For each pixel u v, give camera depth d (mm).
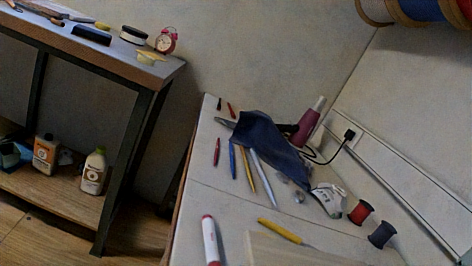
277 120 1256
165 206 1331
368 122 932
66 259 849
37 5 639
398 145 748
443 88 645
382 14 801
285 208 529
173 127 1231
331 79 1186
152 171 1325
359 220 620
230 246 349
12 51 991
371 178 806
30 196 824
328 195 603
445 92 634
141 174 1328
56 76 1072
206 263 300
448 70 644
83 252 919
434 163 598
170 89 1152
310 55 1132
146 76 638
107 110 1167
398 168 666
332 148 1094
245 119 719
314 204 618
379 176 723
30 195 827
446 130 595
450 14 511
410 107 753
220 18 1038
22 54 1005
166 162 1309
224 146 676
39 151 915
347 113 1089
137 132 736
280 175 654
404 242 589
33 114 1072
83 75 1086
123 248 1047
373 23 918
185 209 375
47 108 1132
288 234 423
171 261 278
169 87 1081
